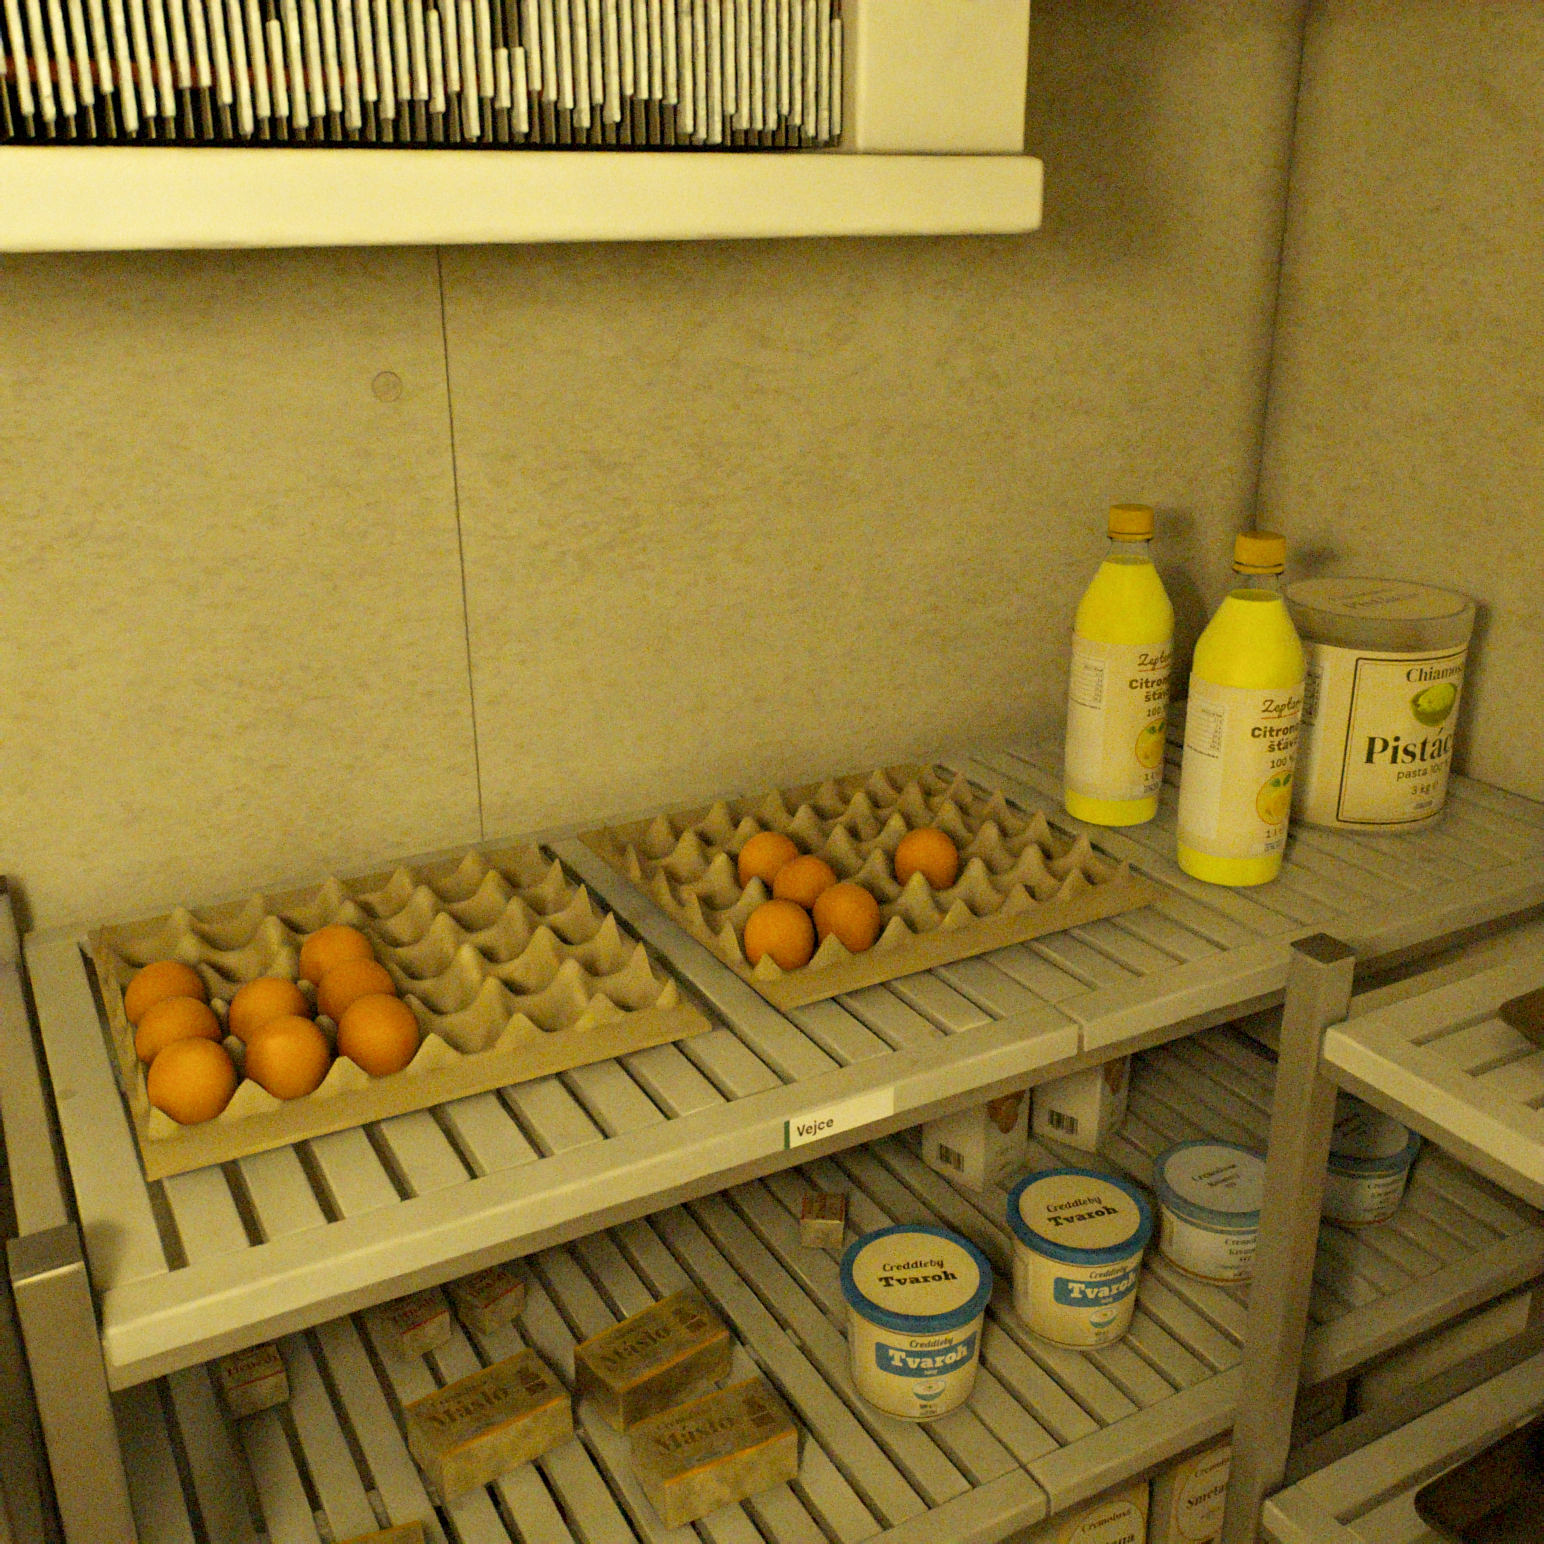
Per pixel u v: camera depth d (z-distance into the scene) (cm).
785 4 63.5
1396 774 116.8
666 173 60.9
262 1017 83.2
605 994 91.3
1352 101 136.3
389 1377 114.9
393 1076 81.9
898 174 65.9
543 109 61.2
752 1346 118.1
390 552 113.1
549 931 94.5
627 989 91.9
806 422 126.7
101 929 95.8
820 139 66.2
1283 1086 94.7
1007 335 133.8
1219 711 105.9
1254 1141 142.7
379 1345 117.9
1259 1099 149.4
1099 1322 115.8
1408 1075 86.3
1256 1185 124.5
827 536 131.0
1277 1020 163.9
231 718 111.1
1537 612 128.9
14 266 96.2
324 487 109.4
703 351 120.4
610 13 60.1
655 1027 86.6
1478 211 127.4
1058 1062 91.8
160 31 53.0
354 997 85.3
